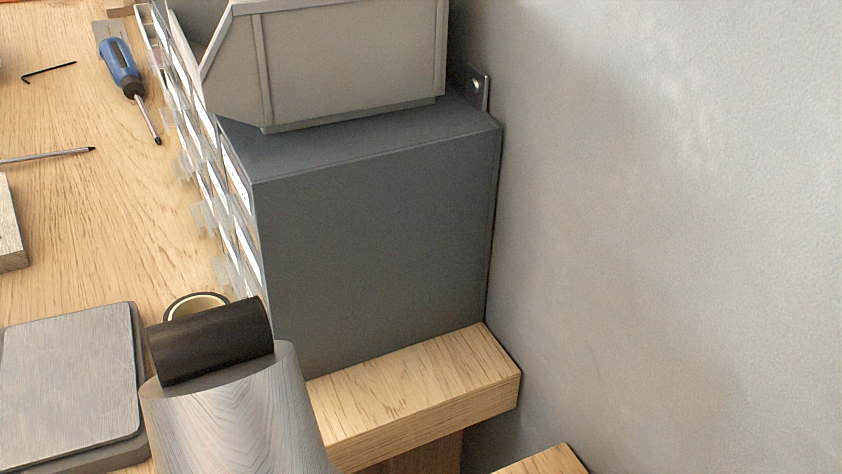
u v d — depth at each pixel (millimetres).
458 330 491
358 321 441
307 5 351
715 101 264
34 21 900
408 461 518
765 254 261
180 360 194
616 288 349
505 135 408
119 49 770
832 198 231
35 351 443
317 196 373
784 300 259
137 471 400
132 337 454
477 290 475
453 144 394
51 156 647
